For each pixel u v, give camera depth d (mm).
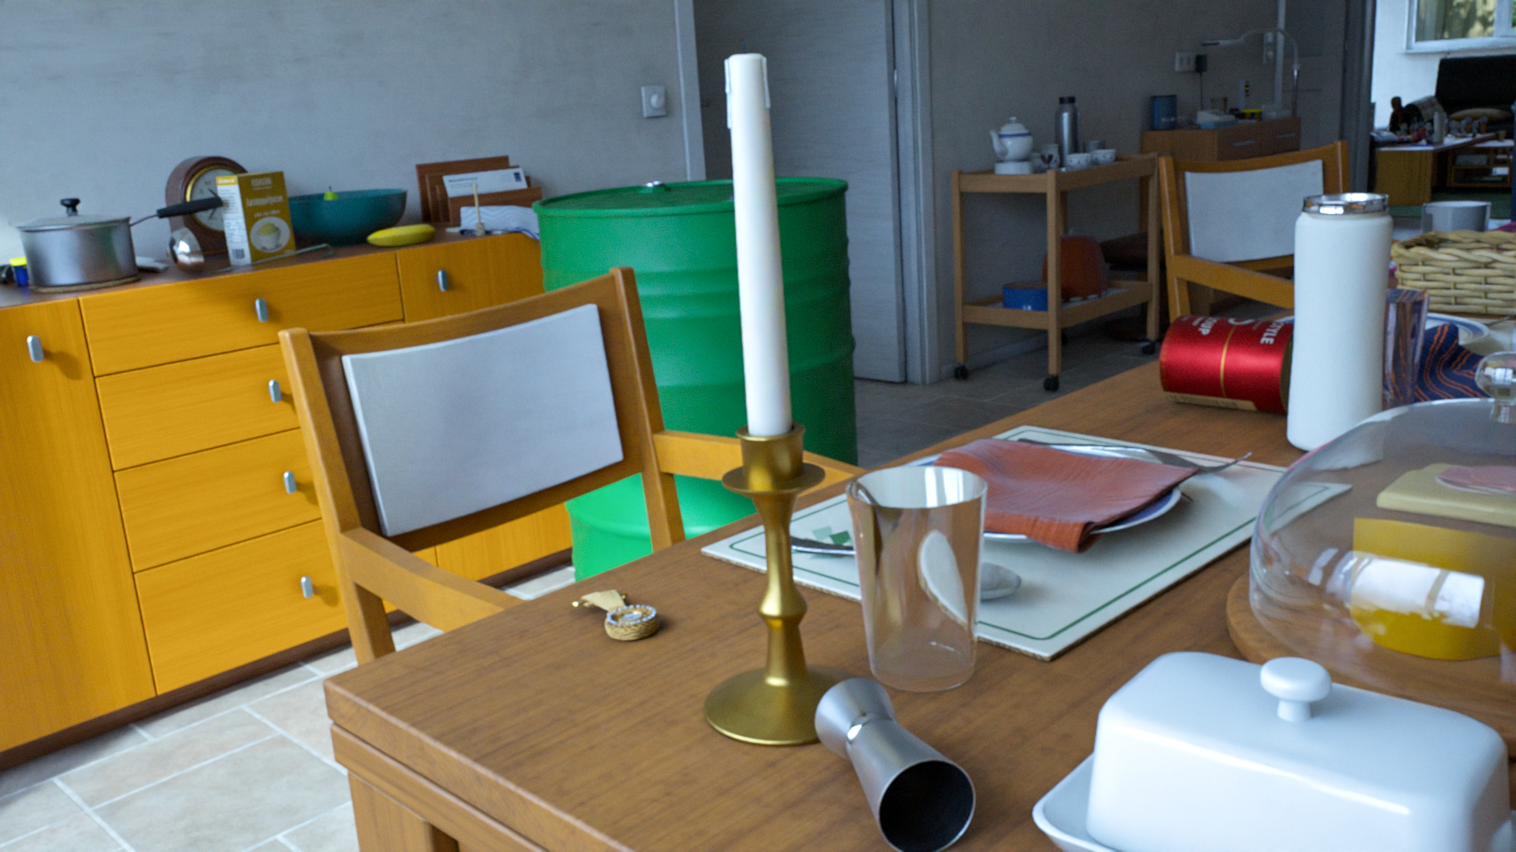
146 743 2356
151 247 2722
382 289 2613
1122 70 5334
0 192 2514
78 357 2229
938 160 4555
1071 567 829
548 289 2382
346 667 2616
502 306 1438
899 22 4399
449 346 1374
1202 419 1165
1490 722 586
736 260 2212
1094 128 5243
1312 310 1015
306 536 2568
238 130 2818
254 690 2541
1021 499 933
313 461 1242
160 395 2334
